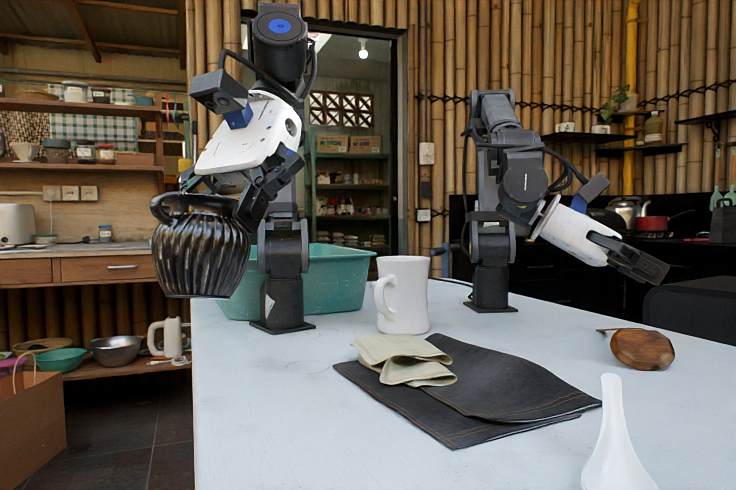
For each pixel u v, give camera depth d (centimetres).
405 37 308.5
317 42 483.2
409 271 77.6
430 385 54.6
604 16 352.4
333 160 578.9
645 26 354.1
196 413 49.5
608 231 67.3
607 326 84.2
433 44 310.0
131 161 237.4
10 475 169.7
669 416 47.1
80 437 210.8
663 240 286.9
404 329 77.9
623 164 364.3
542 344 73.1
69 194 239.7
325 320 90.9
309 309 94.9
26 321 247.2
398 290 78.1
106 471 182.5
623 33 359.6
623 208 330.3
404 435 43.6
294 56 54.4
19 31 445.0
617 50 356.3
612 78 358.1
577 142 345.8
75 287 251.4
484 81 321.6
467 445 41.2
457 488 35.1
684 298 147.1
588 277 279.5
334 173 549.0
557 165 345.3
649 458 39.1
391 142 325.0
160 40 470.8
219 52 267.6
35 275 200.0
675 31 331.7
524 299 111.1
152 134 379.4
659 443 41.6
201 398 52.9
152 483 174.1
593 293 281.3
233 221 48.7
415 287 78.3
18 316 243.4
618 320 88.8
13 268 197.4
